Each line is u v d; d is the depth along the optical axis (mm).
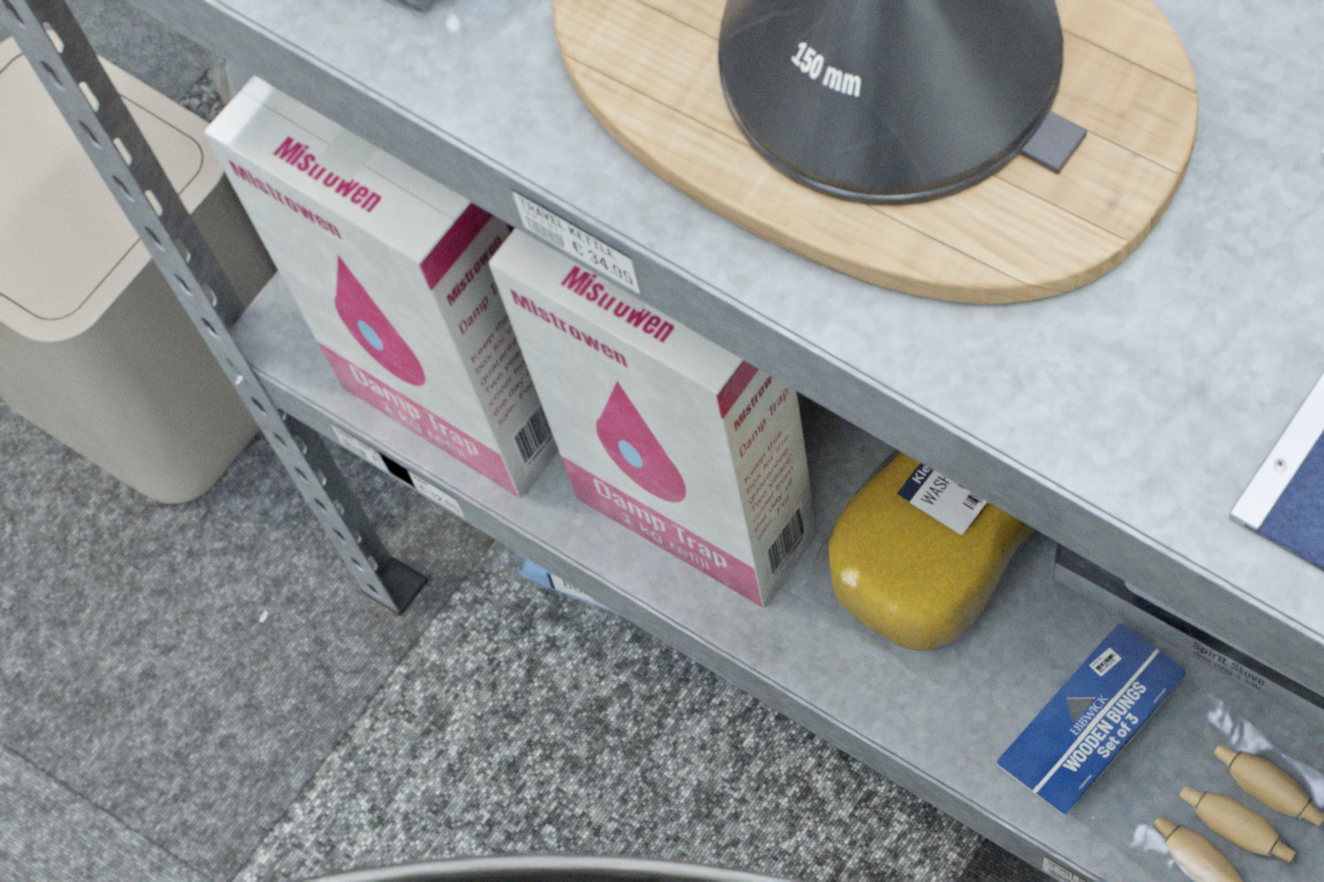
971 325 963
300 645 1876
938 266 953
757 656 1437
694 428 1240
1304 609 922
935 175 950
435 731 1852
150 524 1910
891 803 1829
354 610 1885
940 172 950
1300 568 928
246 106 1233
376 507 1912
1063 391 953
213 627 1881
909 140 941
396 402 1449
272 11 1013
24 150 1706
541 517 1467
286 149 1225
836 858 1816
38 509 1915
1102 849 1396
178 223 1405
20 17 1196
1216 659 1415
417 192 1216
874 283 966
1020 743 1392
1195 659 1433
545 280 1200
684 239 977
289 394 1501
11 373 1800
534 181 986
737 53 960
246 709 1859
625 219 980
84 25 2058
